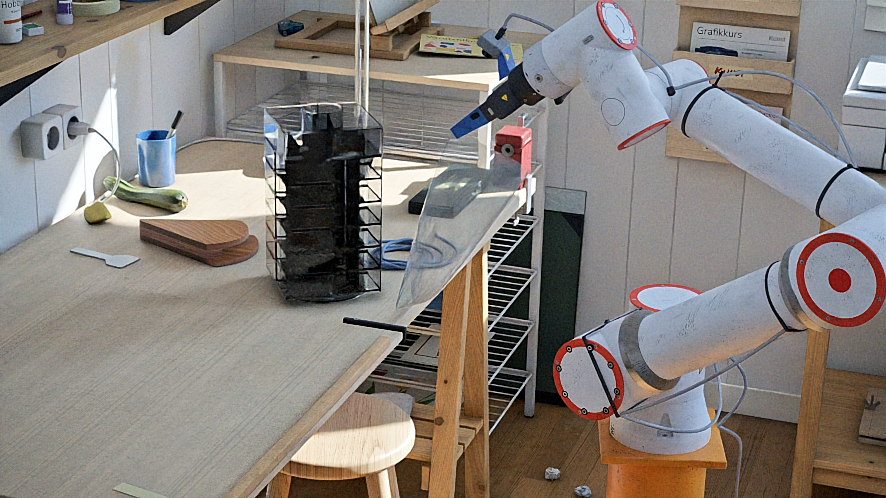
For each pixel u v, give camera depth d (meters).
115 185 2.836
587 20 2.192
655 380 2.216
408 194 3.020
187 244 2.681
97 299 2.470
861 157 3.206
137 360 2.270
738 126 2.204
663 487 2.410
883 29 3.493
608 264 3.882
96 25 2.553
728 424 3.838
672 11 3.638
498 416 3.847
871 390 3.587
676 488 2.414
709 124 2.224
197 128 3.341
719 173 3.724
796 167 2.159
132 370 2.239
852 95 3.176
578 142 3.808
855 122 3.188
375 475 2.647
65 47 2.424
